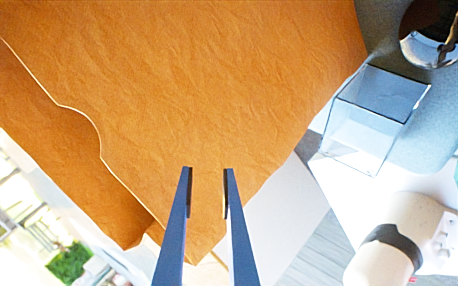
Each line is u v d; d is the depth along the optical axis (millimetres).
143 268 6861
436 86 379
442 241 690
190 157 252
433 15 318
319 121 512
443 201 651
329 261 2379
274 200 1717
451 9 308
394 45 375
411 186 671
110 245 7273
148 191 235
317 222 1848
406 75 390
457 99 376
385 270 607
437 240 668
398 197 693
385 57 390
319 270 2556
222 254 1554
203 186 263
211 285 1896
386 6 353
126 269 8302
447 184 620
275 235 1706
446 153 428
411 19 333
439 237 669
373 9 362
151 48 229
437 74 370
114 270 9615
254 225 1649
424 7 320
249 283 125
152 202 237
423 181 647
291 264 2765
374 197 752
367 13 369
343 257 2239
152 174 236
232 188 167
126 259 7285
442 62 344
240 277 126
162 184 243
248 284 124
